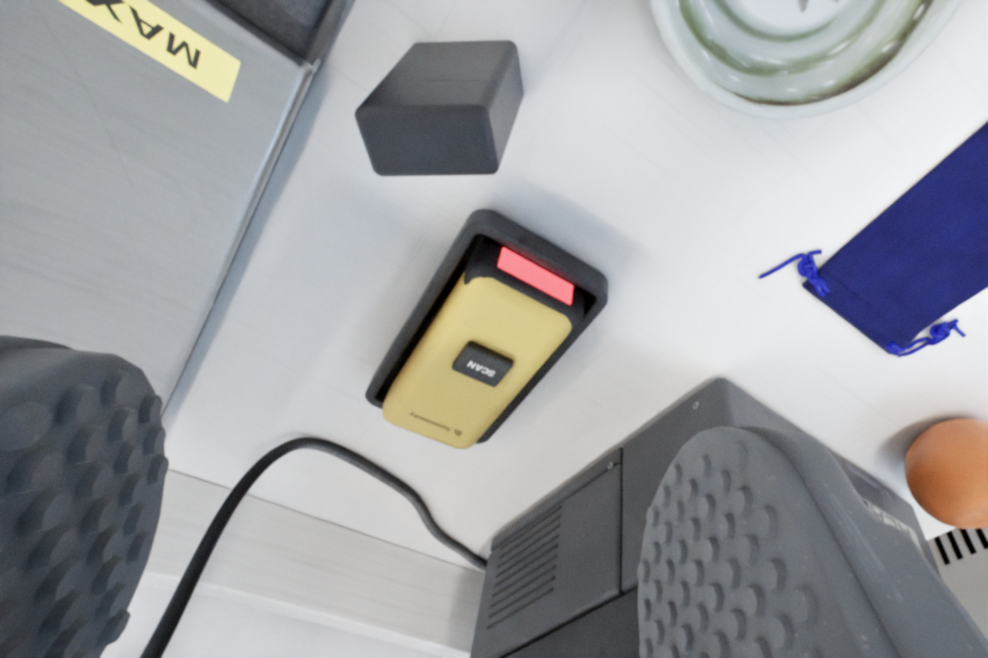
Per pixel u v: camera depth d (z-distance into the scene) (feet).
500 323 0.810
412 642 1.345
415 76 0.589
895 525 1.140
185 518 1.194
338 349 1.001
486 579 1.308
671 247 0.860
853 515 0.181
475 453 1.196
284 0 0.554
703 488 0.228
